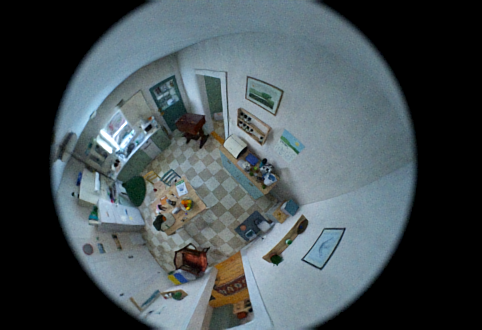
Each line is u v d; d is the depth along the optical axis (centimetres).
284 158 134.2
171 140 317.2
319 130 66.9
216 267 157.3
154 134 227.7
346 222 36.3
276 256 74.7
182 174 265.9
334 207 69.3
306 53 24.8
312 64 29.5
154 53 36.4
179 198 167.6
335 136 54.1
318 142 75.0
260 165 172.2
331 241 37.3
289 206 156.1
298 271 37.2
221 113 341.0
